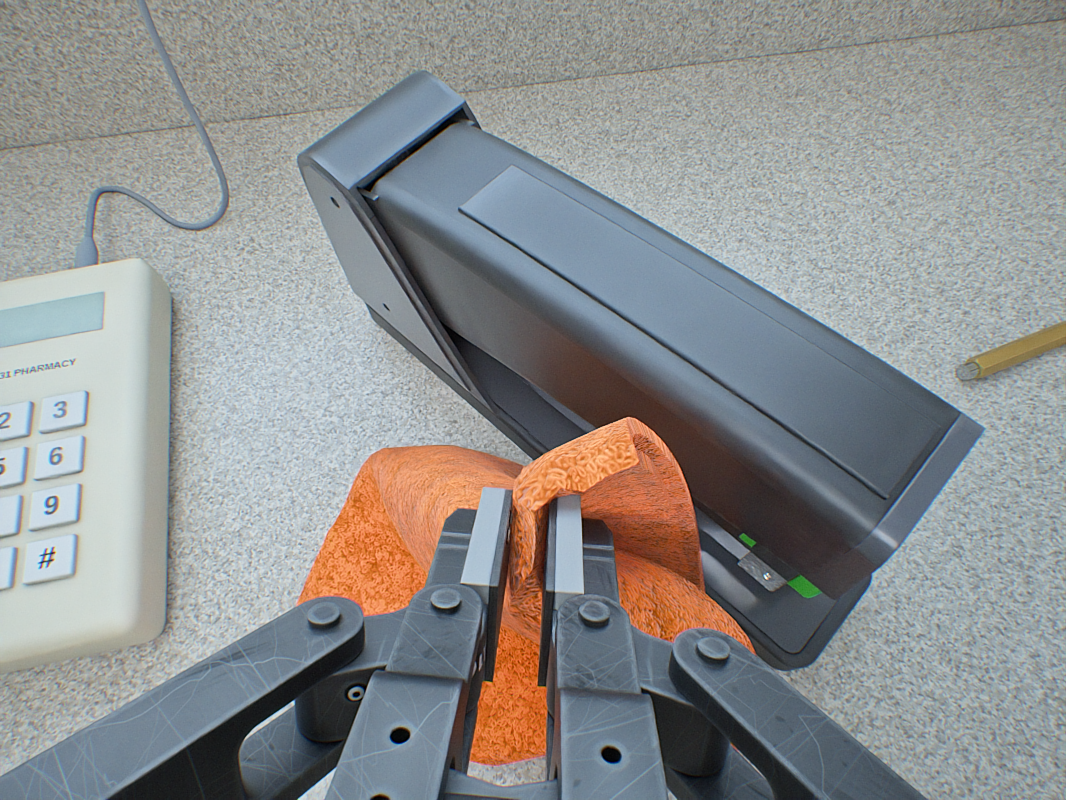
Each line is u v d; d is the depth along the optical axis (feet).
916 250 1.348
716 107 1.527
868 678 1.021
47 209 1.455
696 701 0.326
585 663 0.329
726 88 1.552
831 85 1.547
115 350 1.147
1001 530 1.109
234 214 1.435
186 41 1.365
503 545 0.421
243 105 1.515
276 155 1.503
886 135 1.478
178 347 1.300
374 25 1.390
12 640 0.953
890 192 1.411
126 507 1.033
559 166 1.466
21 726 1.025
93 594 0.975
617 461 0.453
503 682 1.006
